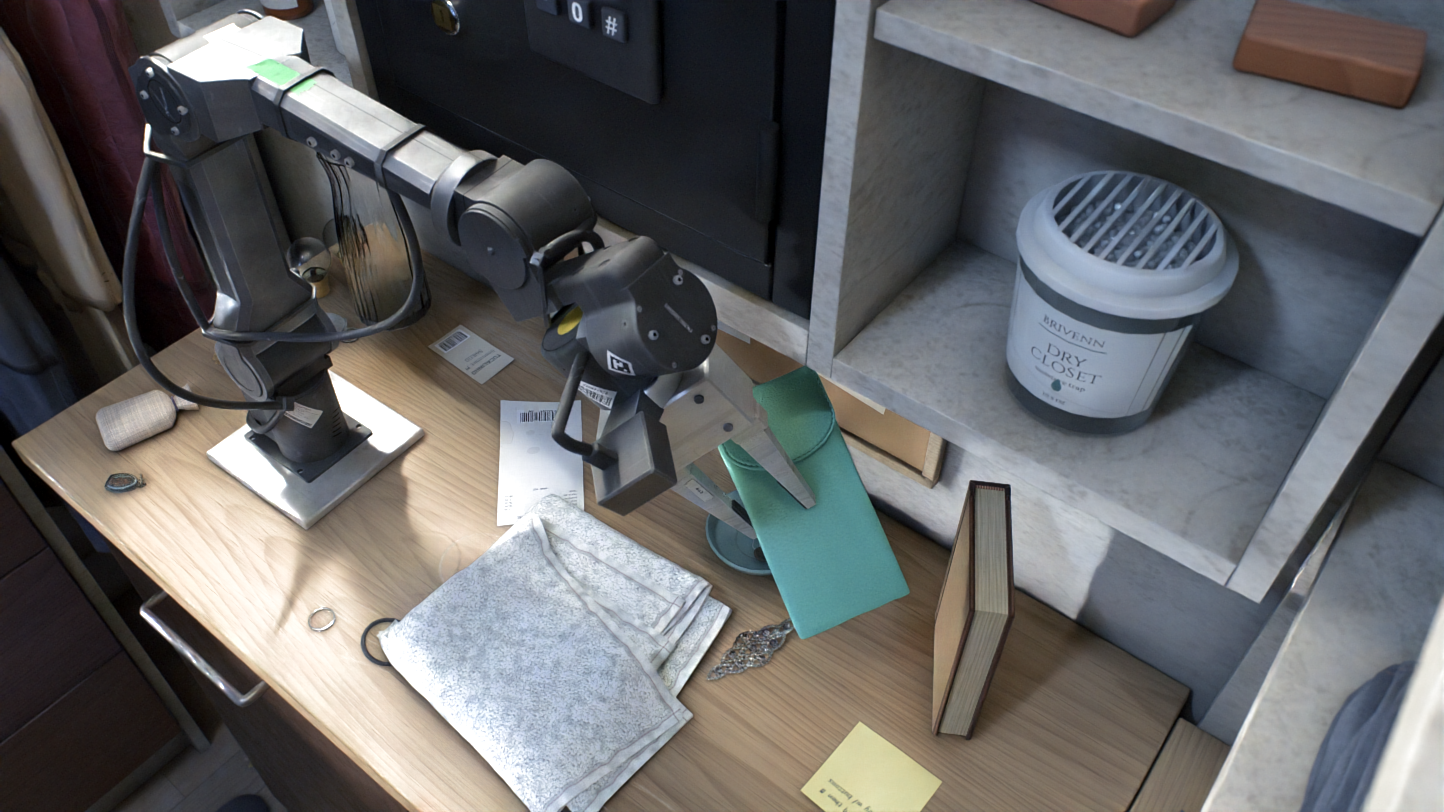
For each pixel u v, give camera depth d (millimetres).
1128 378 591
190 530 983
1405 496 605
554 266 653
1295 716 513
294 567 956
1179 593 830
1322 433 496
